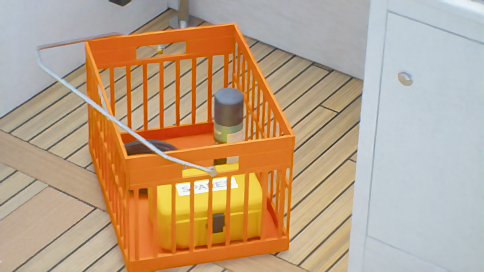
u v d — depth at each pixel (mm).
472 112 2185
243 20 3204
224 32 2780
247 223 2543
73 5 3010
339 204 2722
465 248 2317
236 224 2588
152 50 3171
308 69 3124
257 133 2708
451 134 2228
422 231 2355
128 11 3191
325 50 3103
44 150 2843
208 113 2876
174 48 3181
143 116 2841
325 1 3042
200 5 3260
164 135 2875
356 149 2875
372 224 2414
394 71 2238
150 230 2631
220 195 2584
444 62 2173
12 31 2867
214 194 2586
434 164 2275
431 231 2343
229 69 3114
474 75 2152
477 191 2249
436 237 2343
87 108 2794
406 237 2382
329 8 3044
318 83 3077
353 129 2935
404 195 2342
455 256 2338
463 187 2262
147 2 3243
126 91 3029
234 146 2440
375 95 2282
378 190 2371
